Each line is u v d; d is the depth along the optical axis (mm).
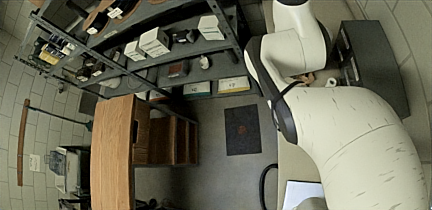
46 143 1568
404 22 372
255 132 1732
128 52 1126
